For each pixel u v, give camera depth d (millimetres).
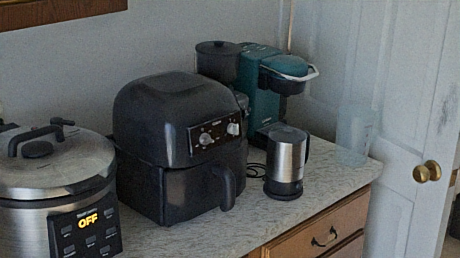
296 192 1722
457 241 3263
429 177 1850
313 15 2193
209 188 1582
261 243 1593
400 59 1909
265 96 1980
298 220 1688
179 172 1496
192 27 1958
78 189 1240
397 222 2064
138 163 1549
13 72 1570
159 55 1898
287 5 2229
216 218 1630
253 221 1625
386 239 2124
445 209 1896
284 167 1675
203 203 1584
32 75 1611
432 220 1933
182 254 1483
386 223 2108
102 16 1706
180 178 1504
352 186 1846
